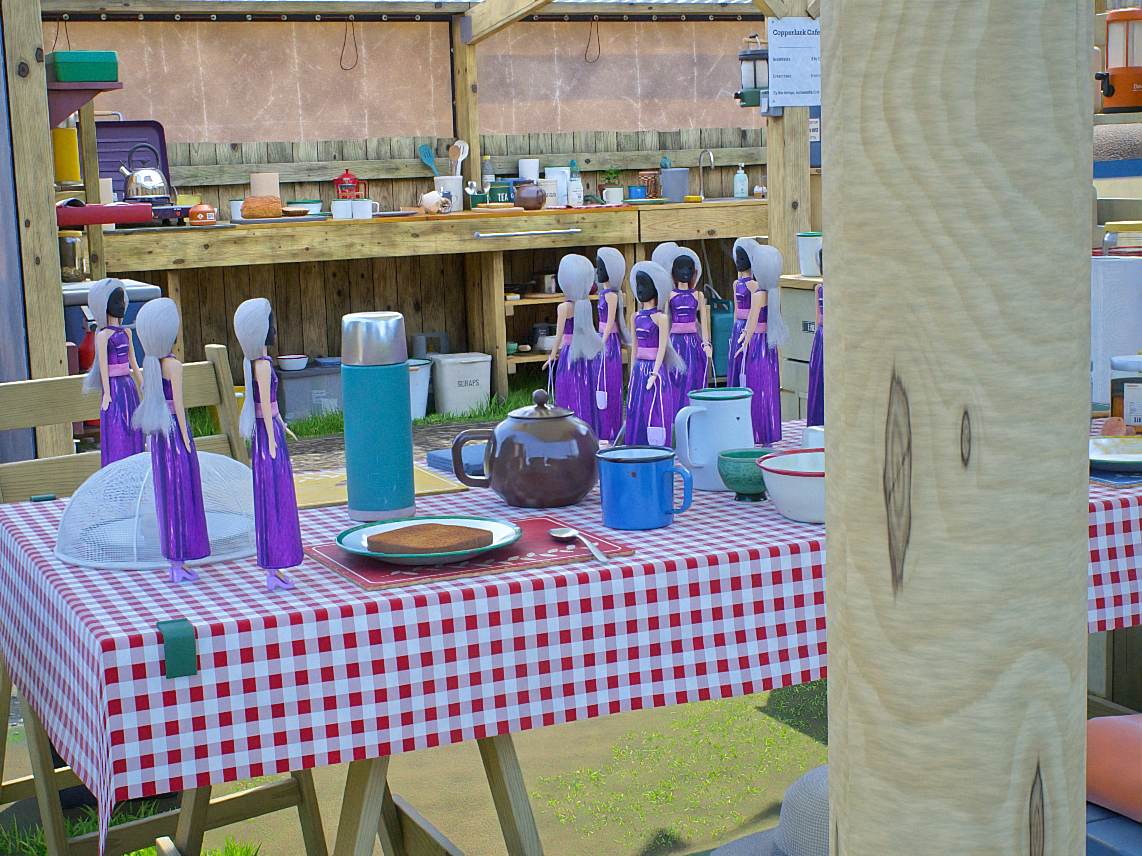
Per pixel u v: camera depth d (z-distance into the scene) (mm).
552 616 1833
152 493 1950
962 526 252
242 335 1768
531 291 8668
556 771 3466
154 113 8021
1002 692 255
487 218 7993
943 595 254
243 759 1706
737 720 3737
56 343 5001
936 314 248
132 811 3329
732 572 1918
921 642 255
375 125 8454
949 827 259
